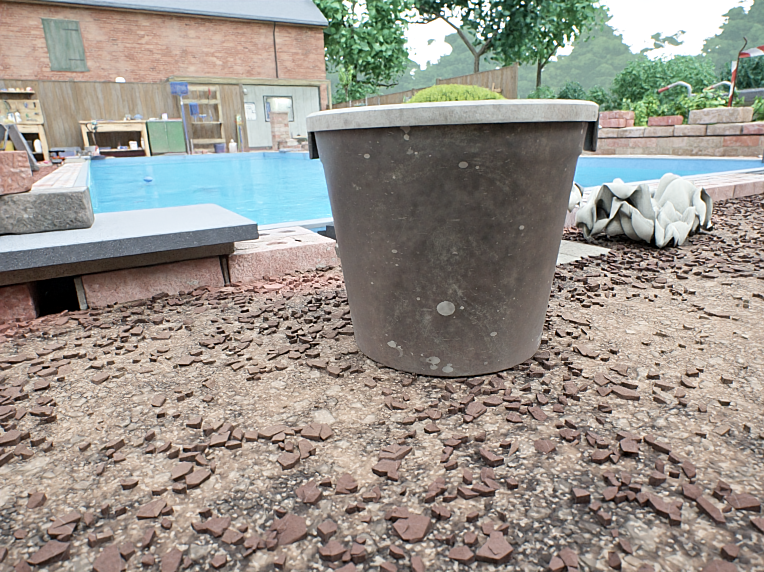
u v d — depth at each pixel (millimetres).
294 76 21138
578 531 308
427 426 414
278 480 361
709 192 1620
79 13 16934
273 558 295
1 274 707
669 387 469
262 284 848
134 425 441
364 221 472
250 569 287
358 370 521
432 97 8466
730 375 495
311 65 21398
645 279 819
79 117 11662
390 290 484
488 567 284
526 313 498
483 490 337
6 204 763
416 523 311
